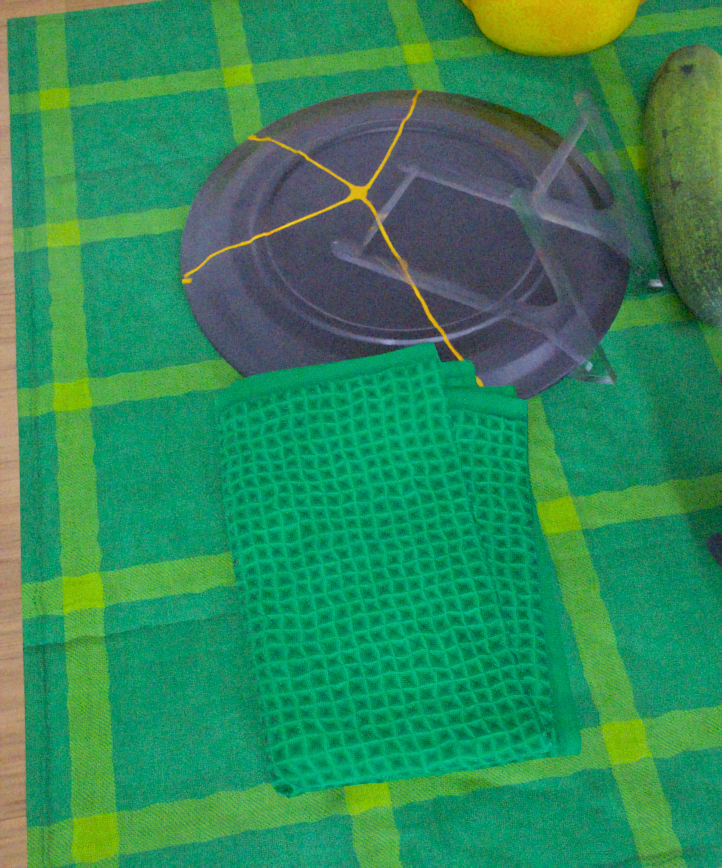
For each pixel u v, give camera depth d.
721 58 0.561
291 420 0.472
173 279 0.542
